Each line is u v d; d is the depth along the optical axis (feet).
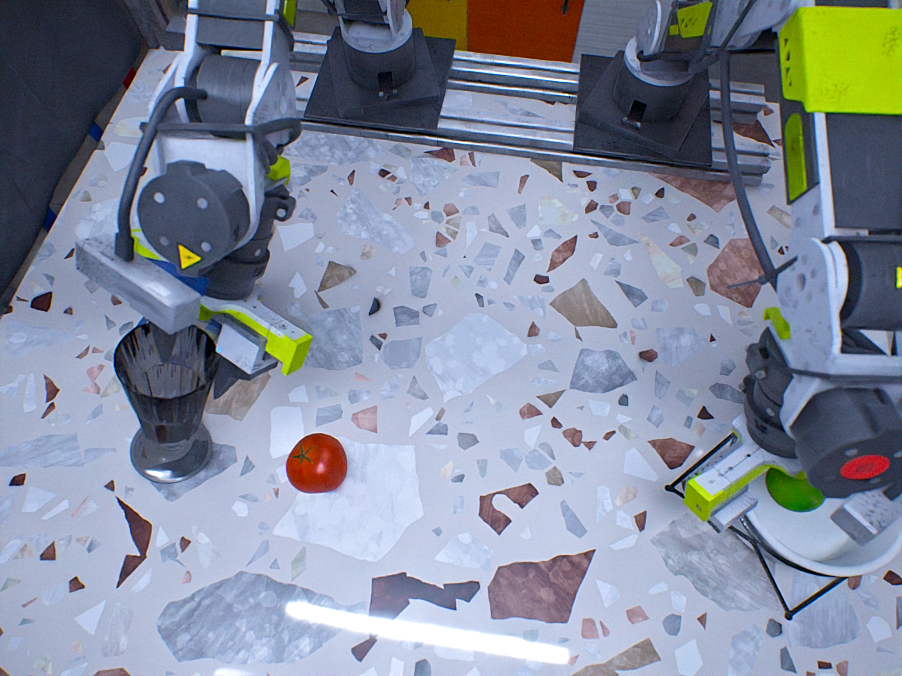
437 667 1.869
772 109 2.931
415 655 1.883
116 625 1.911
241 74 1.308
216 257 1.268
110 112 6.411
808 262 1.171
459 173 2.734
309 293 2.451
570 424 2.219
